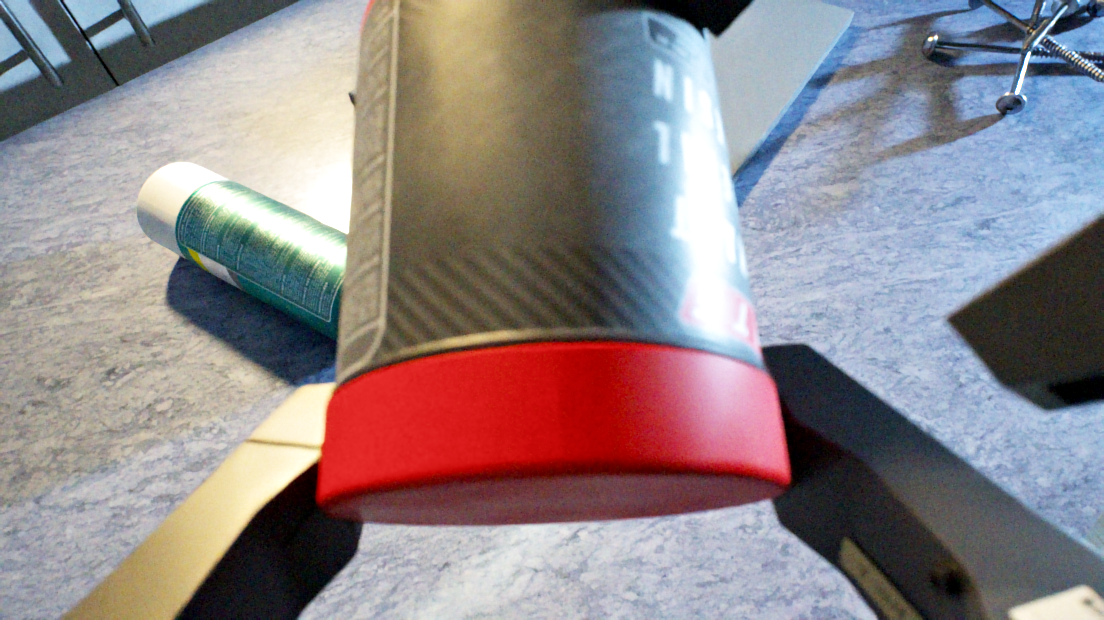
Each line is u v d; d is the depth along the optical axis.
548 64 0.103
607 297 0.090
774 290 0.442
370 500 0.093
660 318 0.091
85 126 0.577
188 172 0.450
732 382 0.092
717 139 0.117
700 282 0.097
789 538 0.352
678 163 0.104
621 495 0.100
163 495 0.385
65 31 0.669
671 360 0.088
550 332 0.087
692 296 0.095
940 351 0.410
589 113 0.100
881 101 0.539
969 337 0.068
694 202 0.103
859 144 0.513
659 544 0.354
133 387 0.427
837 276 0.445
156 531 0.102
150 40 0.683
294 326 0.446
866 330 0.421
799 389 0.115
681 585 0.342
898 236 0.461
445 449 0.083
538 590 0.345
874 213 0.474
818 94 0.548
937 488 0.095
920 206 0.475
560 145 0.098
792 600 0.335
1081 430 0.377
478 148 0.099
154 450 0.401
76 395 0.426
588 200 0.095
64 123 0.581
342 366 0.105
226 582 0.099
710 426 0.087
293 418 0.122
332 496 0.094
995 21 0.590
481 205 0.095
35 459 0.402
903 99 0.539
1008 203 0.472
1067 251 0.064
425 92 0.106
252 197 0.433
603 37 0.106
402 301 0.095
